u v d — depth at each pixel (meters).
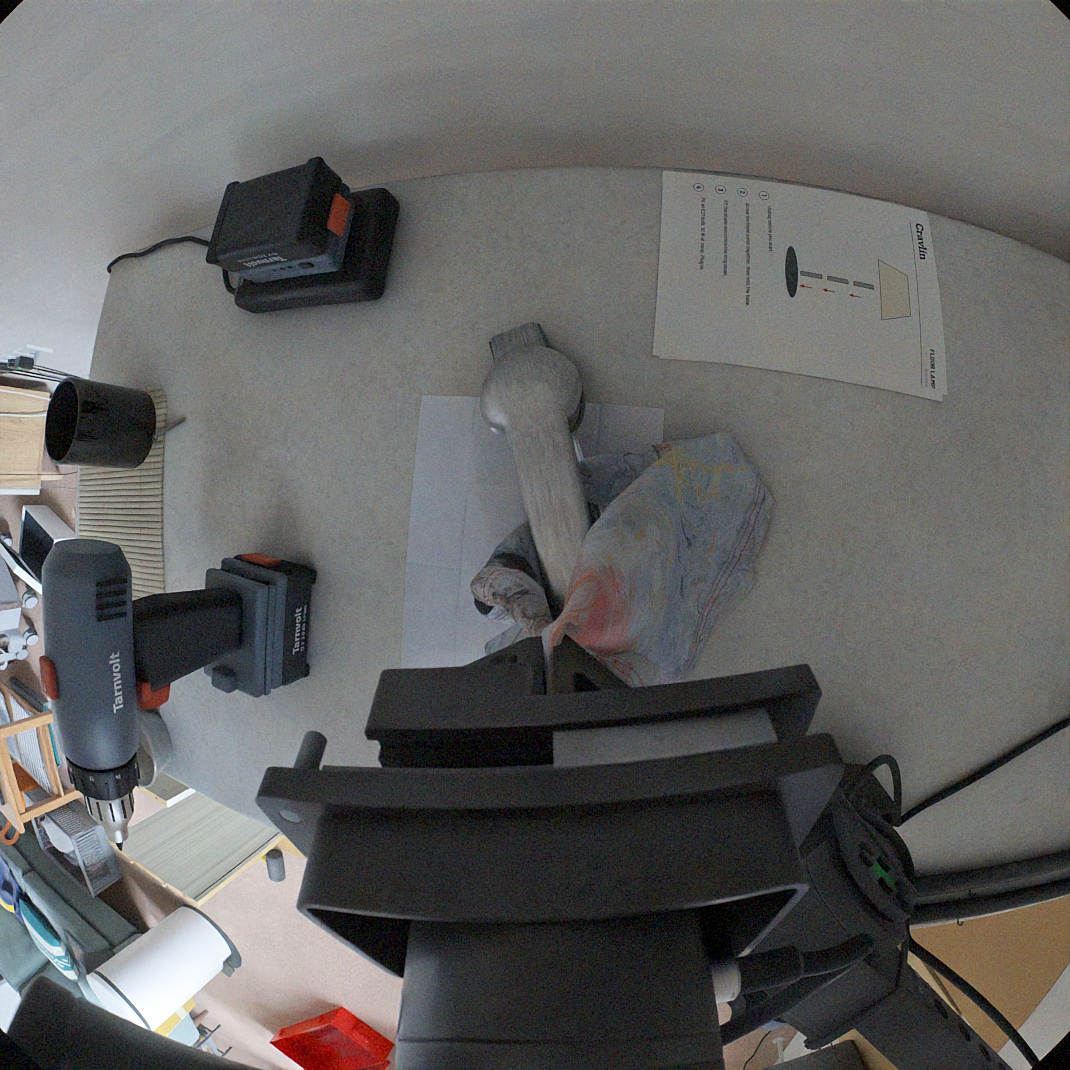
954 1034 0.106
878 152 0.271
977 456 0.284
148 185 0.362
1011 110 0.164
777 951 0.080
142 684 0.237
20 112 0.182
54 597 0.188
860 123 0.248
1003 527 0.280
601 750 0.087
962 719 0.289
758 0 0.170
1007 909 0.254
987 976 0.424
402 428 0.372
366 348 0.377
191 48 0.199
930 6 0.123
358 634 0.385
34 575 1.405
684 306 0.326
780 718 0.092
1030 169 0.205
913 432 0.296
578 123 0.323
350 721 0.391
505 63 0.259
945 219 0.277
